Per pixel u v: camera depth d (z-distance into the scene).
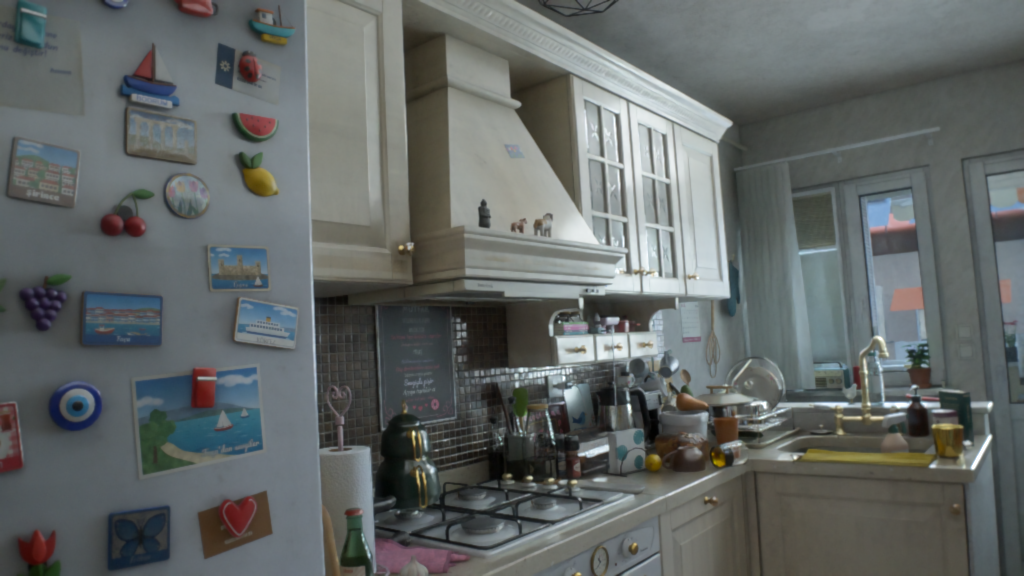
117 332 0.683
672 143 2.701
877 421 2.554
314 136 1.404
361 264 1.466
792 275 3.795
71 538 0.636
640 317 2.768
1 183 0.619
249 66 0.820
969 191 3.488
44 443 0.627
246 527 0.767
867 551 2.052
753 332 3.917
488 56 1.988
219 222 0.786
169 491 0.713
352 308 1.854
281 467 0.817
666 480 2.010
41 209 0.644
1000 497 3.357
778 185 3.852
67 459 0.641
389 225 1.538
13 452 0.603
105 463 0.667
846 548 2.092
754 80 3.497
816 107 3.967
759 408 2.585
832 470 2.104
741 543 2.236
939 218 3.547
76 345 0.658
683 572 1.911
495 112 1.957
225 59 0.809
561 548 1.447
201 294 0.762
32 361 0.626
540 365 2.243
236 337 0.783
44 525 0.620
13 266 0.621
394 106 1.581
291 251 0.857
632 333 2.596
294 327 0.843
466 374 2.169
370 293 1.769
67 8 0.676
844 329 3.841
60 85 0.665
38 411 0.626
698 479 1.994
